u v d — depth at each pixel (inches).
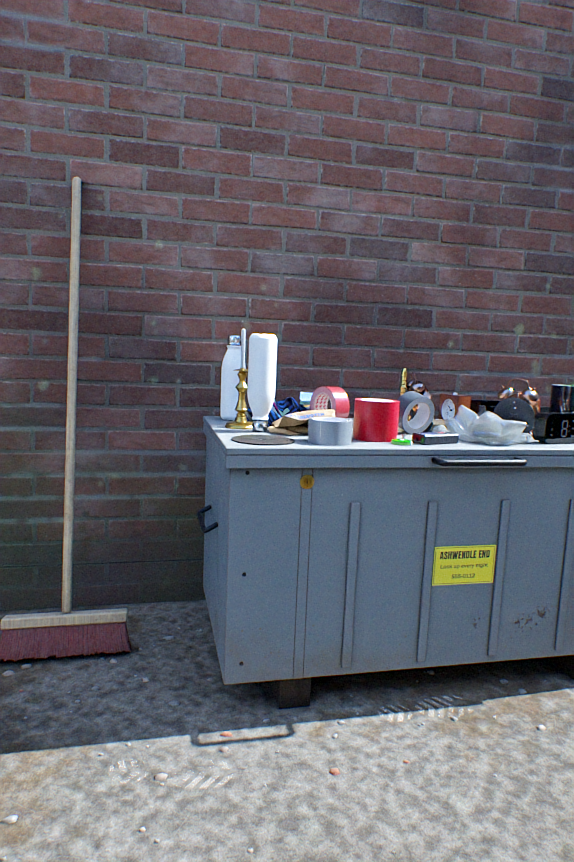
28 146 70.36
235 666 55.79
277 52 74.95
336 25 76.07
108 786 47.25
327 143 77.93
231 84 74.28
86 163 71.90
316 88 76.74
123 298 75.04
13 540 76.24
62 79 70.16
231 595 54.71
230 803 46.02
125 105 71.94
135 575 80.28
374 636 58.62
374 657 58.95
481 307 86.14
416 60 79.01
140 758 50.61
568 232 87.60
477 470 58.55
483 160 83.01
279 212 77.81
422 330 84.68
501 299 86.67
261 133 75.94
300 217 78.51
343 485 55.63
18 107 69.52
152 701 58.78
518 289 87.04
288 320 80.20
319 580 56.45
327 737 54.41
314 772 49.81
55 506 76.81
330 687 62.57
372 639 58.61
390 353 83.98
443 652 60.65
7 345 72.81
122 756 50.76
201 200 75.43
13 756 50.20
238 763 50.50
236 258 77.40
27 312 72.83
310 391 73.21
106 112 71.61
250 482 53.59
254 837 42.91
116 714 56.48
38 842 41.70
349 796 47.27
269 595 55.54
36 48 69.12
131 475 78.28
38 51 69.15
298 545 55.48
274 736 54.24
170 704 58.31
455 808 46.48
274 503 54.37
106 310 74.88
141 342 76.24
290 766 50.40
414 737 54.94
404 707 59.56
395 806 46.43
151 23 71.30
